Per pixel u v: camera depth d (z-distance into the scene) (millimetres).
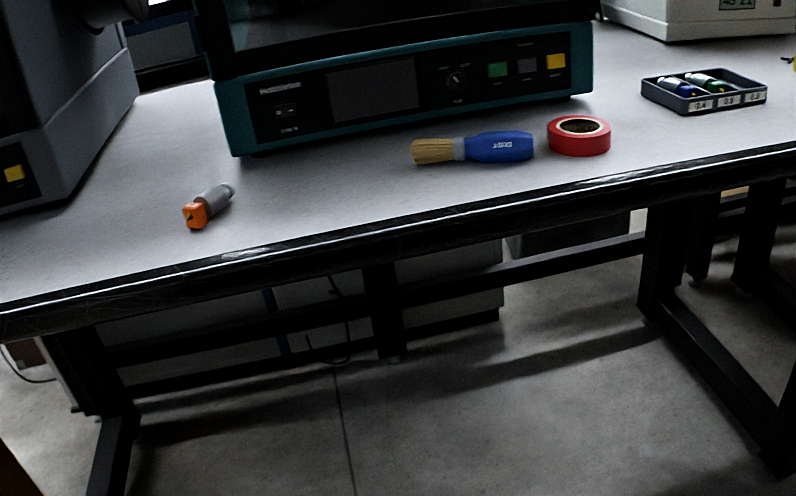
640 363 1350
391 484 1169
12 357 1593
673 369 1315
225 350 1437
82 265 481
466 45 584
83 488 1224
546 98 631
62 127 591
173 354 1339
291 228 484
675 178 486
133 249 492
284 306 1402
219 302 1364
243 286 460
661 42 853
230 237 485
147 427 1378
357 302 1359
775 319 1390
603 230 1664
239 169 608
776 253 1624
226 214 522
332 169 573
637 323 1470
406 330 1519
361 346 1519
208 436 1336
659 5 817
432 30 560
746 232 1400
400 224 468
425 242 471
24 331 442
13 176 554
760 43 821
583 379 1339
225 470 1244
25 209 614
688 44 834
